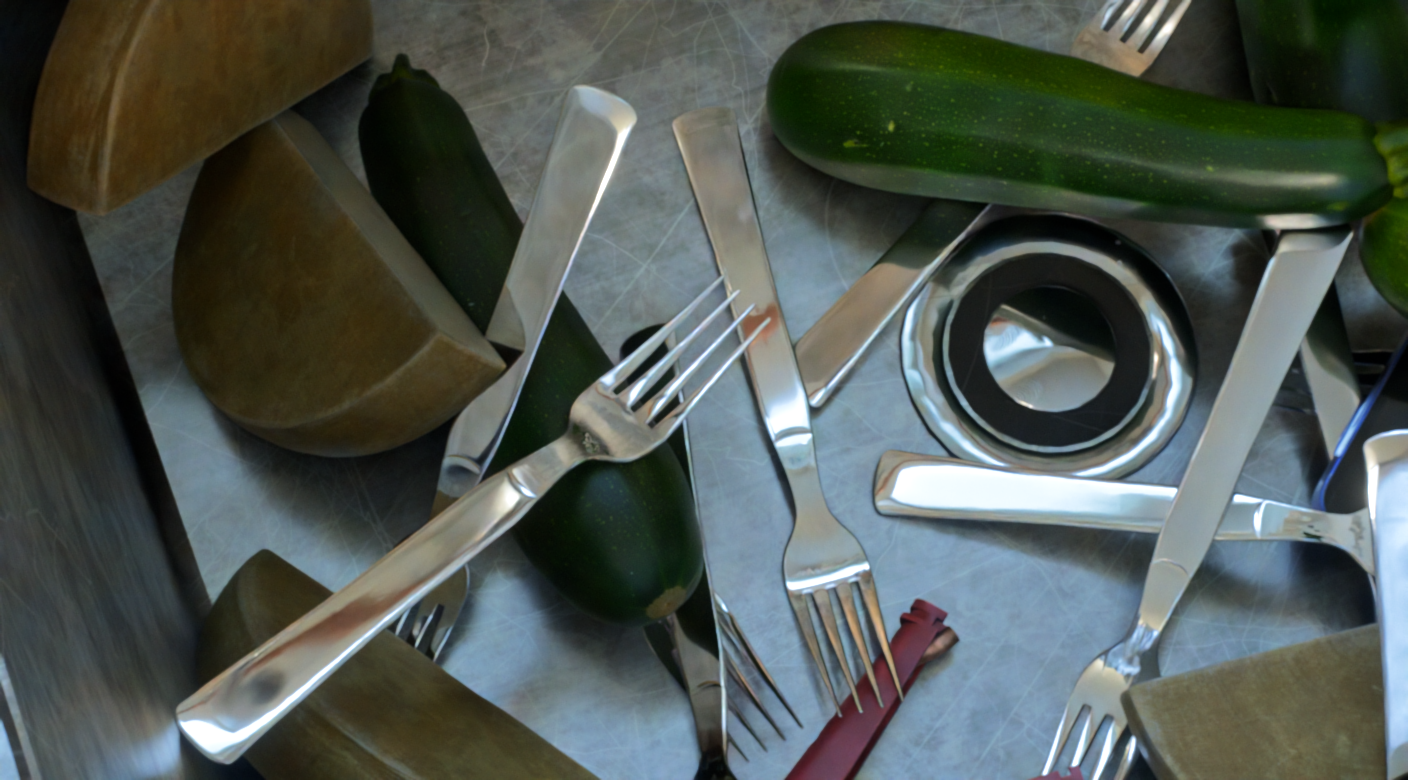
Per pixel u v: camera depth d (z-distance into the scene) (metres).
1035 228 0.805
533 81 0.819
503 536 0.771
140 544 0.702
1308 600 0.771
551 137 0.813
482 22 0.825
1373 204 0.730
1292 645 0.724
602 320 0.794
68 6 0.704
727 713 0.737
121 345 0.787
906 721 0.756
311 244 0.734
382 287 0.710
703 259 0.801
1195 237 0.807
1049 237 0.804
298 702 0.648
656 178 0.809
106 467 0.693
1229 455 0.750
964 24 0.829
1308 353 0.776
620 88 0.818
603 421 0.721
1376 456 0.683
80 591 0.567
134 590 0.655
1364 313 0.800
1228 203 0.735
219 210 0.768
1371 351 0.792
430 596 0.752
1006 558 0.773
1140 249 0.804
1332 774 0.714
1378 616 0.692
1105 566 0.773
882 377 0.790
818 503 0.769
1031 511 0.764
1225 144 0.731
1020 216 0.806
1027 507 0.764
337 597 0.665
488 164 0.774
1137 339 0.795
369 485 0.775
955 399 0.787
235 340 0.740
